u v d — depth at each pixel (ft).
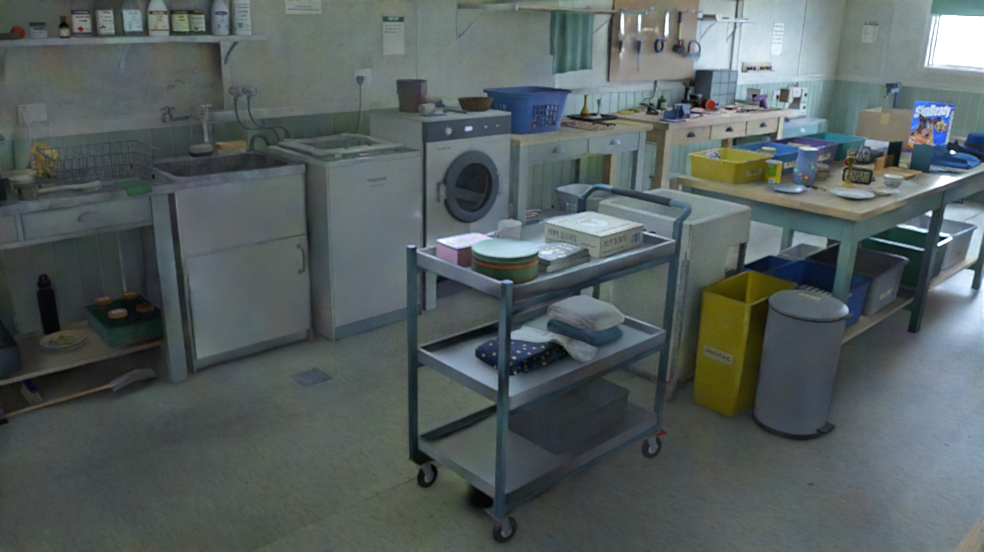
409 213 12.937
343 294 12.440
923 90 24.906
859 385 11.528
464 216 13.906
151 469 8.983
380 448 9.592
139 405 10.445
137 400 10.578
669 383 10.841
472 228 14.277
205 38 11.249
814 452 9.684
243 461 9.218
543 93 14.940
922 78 24.863
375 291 12.867
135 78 11.395
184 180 10.531
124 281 11.896
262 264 11.664
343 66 13.742
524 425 8.768
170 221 10.866
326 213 11.879
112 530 7.880
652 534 8.079
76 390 10.794
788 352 9.698
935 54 24.608
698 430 10.179
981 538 3.418
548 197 18.302
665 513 8.433
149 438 9.641
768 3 22.815
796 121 23.009
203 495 8.533
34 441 9.463
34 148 10.493
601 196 18.039
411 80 14.078
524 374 7.962
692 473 9.198
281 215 11.732
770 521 8.311
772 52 23.654
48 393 10.678
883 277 12.376
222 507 8.336
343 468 9.143
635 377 11.665
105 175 10.323
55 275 11.309
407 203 12.855
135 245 12.022
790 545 7.920
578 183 18.679
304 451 9.475
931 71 24.591
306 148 12.287
